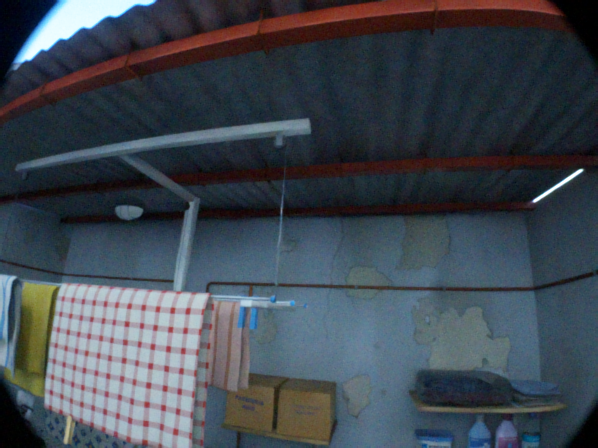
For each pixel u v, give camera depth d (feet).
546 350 4.209
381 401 4.790
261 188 4.669
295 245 5.914
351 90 2.407
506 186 4.140
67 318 1.985
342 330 5.261
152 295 1.884
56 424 5.963
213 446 5.160
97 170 4.107
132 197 5.402
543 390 3.565
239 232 6.282
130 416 1.663
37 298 2.628
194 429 1.677
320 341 5.292
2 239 5.589
